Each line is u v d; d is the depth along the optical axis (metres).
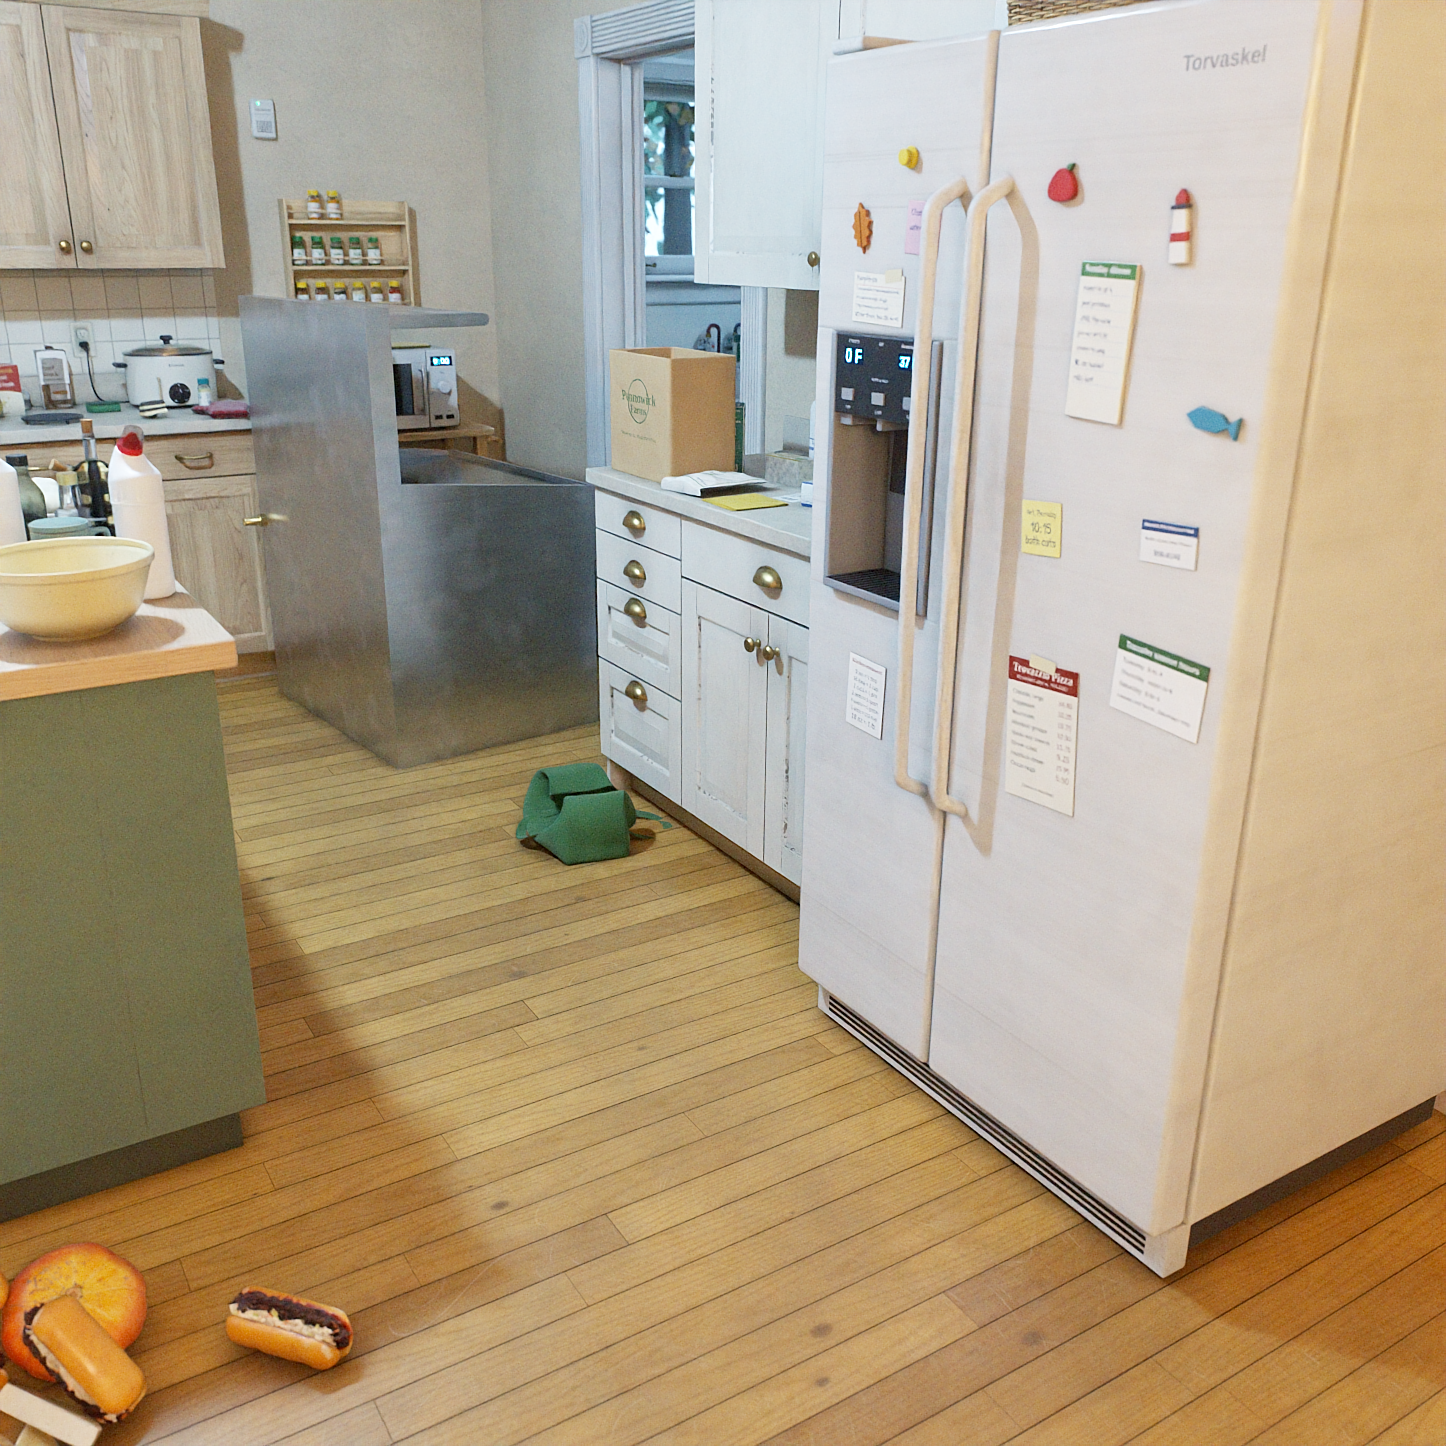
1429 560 1.844
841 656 2.385
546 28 4.656
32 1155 2.111
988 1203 2.212
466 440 5.518
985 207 1.841
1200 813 1.763
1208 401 1.646
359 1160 2.300
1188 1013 1.851
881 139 2.068
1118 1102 1.983
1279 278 1.538
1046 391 1.868
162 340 4.640
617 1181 2.255
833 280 2.226
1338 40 1.462
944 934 2.268
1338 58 1.470
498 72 5.033
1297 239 1.520
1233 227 1.576
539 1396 1.836
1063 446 1.858
